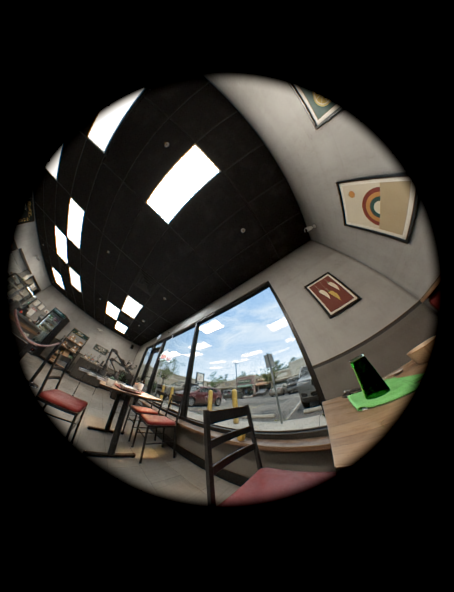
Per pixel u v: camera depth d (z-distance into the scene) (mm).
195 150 859
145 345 4399
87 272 1968
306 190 932
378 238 452
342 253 1030
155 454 467
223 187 1219
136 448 456
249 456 395
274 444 369
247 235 1678
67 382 1084
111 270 1997
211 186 1207
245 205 1379
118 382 1090
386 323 394
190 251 1849
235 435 308
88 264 1821
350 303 703
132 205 1246
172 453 559
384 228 357
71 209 949
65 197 765
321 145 362
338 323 721
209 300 2602
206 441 221
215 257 1931
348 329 626
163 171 1006
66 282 2137
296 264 1565
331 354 625
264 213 1441
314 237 1478
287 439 391
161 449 582
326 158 424
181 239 1701
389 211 261
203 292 2445
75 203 914
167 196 1242
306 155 547
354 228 655
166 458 453
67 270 1836
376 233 441
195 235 1673
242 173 1086
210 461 159
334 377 504
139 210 1318
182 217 1477
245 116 536
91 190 900
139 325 3485
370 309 544
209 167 1026
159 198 1245
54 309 1865
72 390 925
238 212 1451
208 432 252
